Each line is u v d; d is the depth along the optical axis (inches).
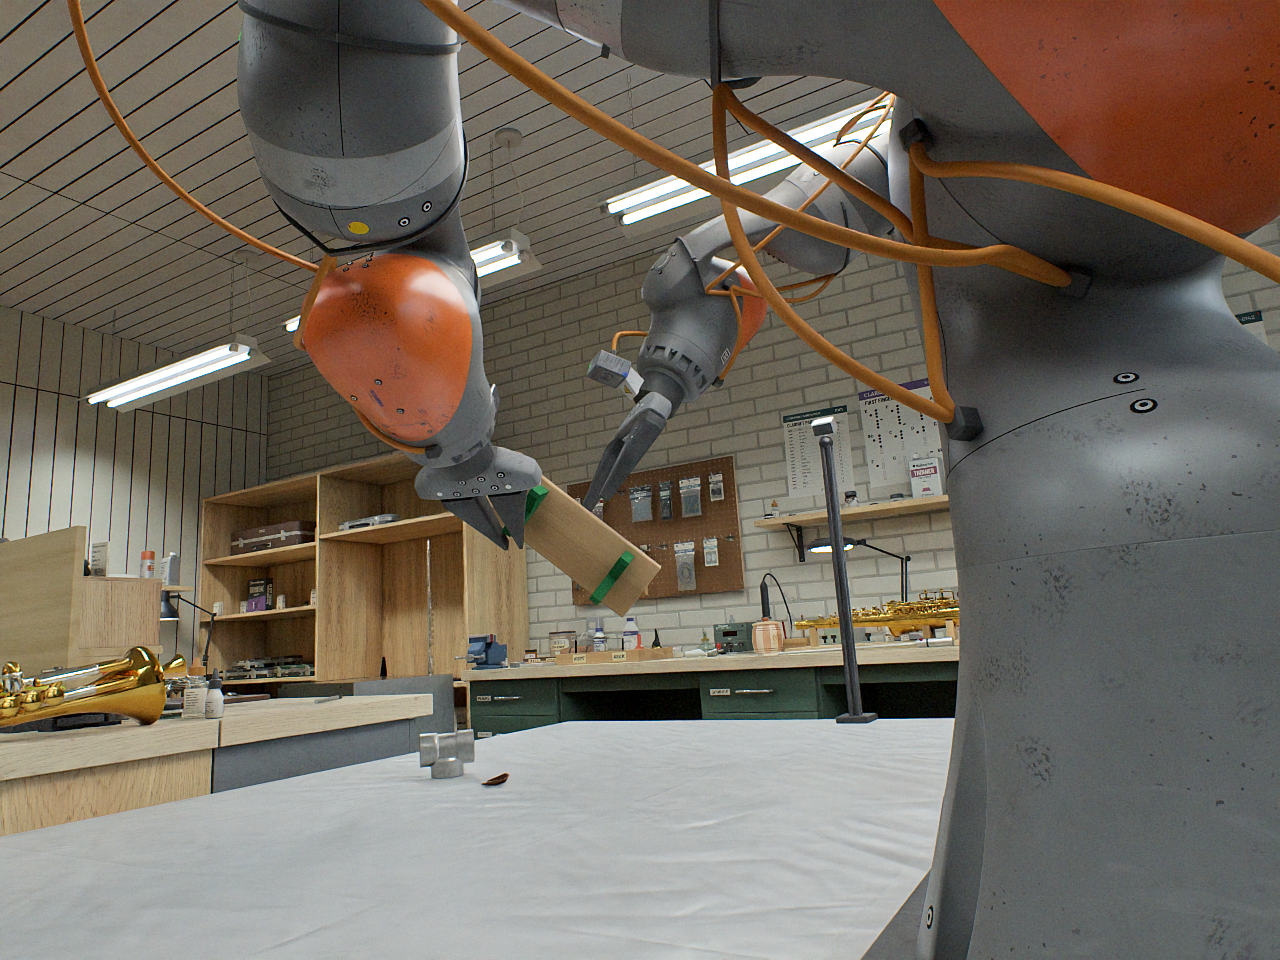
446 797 39.34
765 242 38.07
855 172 38.70
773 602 136.03
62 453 168.80
